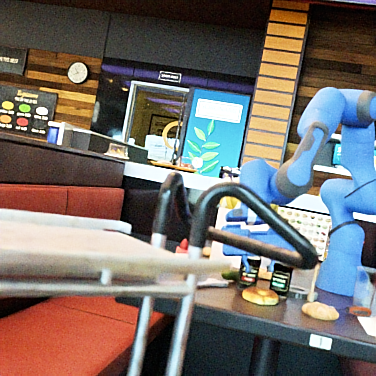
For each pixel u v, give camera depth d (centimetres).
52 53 735.0
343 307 160.2
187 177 276.0
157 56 705.8
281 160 554.2
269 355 154.6
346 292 181.2
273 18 556.7
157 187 281.2
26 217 96.5
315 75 557.6
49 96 733.2
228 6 609.4
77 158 220.7
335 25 553.6
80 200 222.9
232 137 587.7
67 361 154.1
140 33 710.9
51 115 732.3
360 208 180.9
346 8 548.4
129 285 83.5
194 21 692.9
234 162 586.9
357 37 549.2
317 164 593.9
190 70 695.4
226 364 272.9
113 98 716.2
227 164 588.4
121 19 716.5
